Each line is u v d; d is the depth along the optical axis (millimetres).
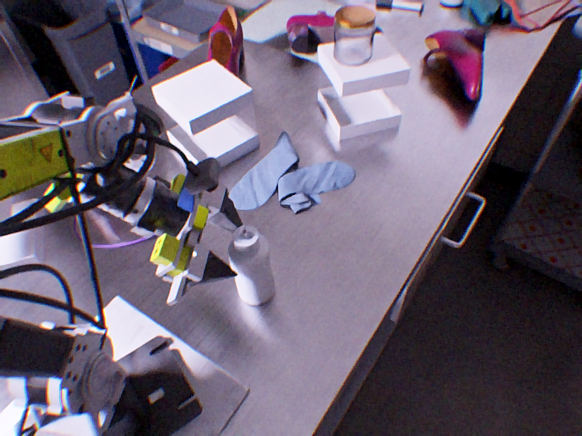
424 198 778
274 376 593
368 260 702
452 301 1626
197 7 2137
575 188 1278
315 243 729
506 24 1136
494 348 1506
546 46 1062
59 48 1970
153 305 672
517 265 1708
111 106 425
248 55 1106
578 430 1332
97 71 2112
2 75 1733
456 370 1466
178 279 512
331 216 763
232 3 2153
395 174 819
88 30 1958
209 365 598
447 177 807
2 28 1660
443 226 795
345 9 772
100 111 413
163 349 606
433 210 760
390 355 1511
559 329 1536
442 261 1738
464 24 1146
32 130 354
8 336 325
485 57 1045
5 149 303
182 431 547
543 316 1570
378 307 650
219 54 1031
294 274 693
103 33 2045
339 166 836
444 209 760
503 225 1499
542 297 1617
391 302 654
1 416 570
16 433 534
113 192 356
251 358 611
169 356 599
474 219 867
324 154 863
